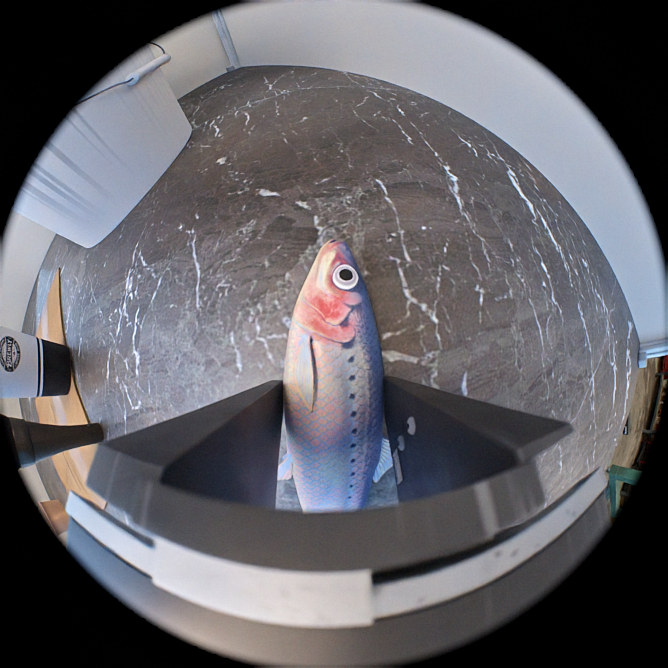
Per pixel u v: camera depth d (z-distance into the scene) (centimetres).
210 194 16.4
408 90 18.8
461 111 17.1
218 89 23.7
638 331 9.9
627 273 9.6
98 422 13.8
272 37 15.5
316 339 9.9
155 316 14.8
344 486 9.9
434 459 5.0
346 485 9.9
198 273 15.1
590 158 6.5
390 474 12.0
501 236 14.0
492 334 12.9
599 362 11.2
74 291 17.1
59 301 17.1
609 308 11.8
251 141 17.5
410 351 13.2
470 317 13.2
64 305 17.2
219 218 15.8
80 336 15.7
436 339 13.1
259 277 14.6
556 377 11.8
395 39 10.3
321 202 15.2
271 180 16.1
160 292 15.1
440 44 7.9
